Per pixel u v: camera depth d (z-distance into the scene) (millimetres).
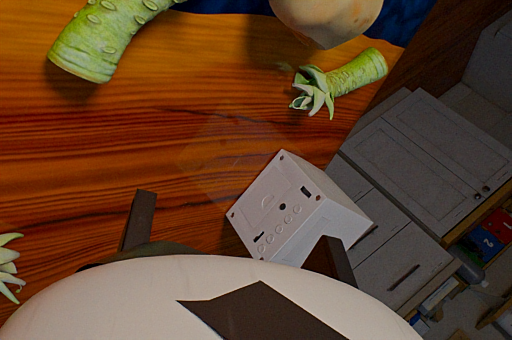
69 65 219
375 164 2188
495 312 2018
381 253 1896
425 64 2503
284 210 439
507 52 2633
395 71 2320
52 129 272
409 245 1902
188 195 420
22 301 370
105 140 306
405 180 2121
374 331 57
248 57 341
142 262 59
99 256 396
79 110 275
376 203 2027
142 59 279
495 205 2104
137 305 50
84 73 222
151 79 295
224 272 57
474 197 2027
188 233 471
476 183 2064
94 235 371
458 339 2180
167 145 351
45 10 221
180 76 310
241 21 311
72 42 218
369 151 2234
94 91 273
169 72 301
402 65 2324
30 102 250
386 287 1816
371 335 56
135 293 52
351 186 2090
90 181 324
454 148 2188
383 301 1787
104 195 344
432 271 1830
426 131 2261
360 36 421
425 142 2218
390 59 493
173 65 299
